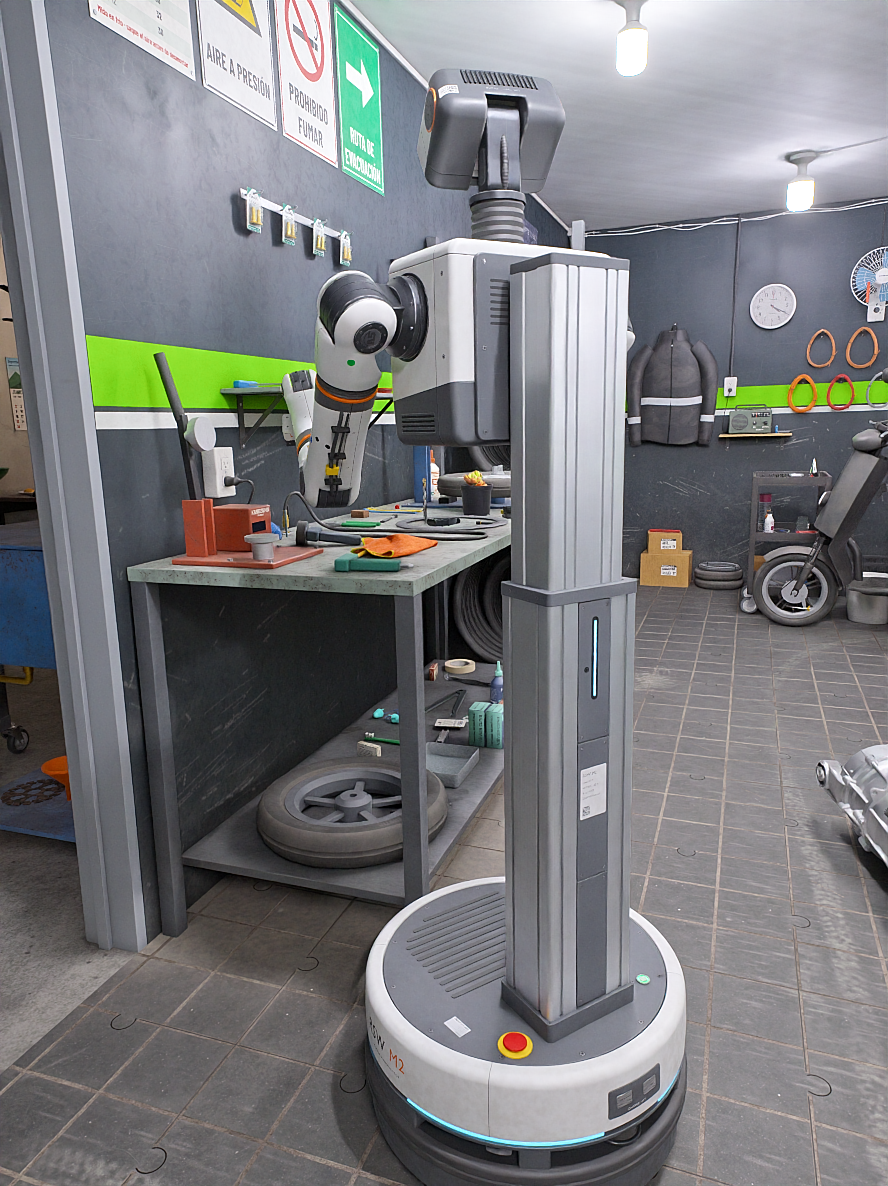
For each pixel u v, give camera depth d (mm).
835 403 5398
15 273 1626
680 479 5813
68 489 1686
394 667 3162
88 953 1875
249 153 2129
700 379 5548
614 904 1249
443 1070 1183
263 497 2252
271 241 2238
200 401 1979
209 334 2002
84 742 1788
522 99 1169
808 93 3429
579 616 1122
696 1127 1386
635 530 5987
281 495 2338
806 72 3221
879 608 4552
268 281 2232
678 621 4743
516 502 1147
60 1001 1724
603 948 1250
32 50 1518
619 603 1159
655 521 5927
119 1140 1391
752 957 1804
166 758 1846
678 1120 1400
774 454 5578
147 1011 1685
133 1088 1495
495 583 3848
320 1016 1653
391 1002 1302
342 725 2768
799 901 2007
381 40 2790
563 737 1142
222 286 2043
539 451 1091
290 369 2354
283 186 2284
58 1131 1414
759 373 5516
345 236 2633
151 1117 1433
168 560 1843
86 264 1634
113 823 1820
